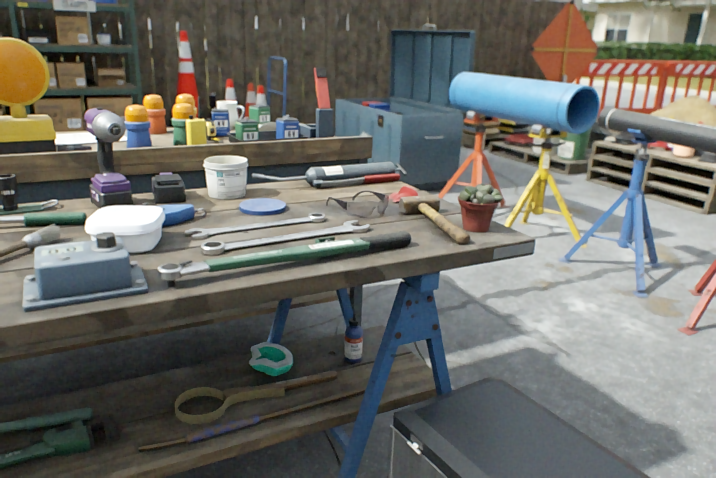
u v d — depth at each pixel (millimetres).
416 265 1268
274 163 1947
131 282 1047
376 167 1888
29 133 1687
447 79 5025
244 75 6716
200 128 1892
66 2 5157
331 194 1735
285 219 1491
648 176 5008
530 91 3655
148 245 1237
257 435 1445
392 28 7371
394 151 4754
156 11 6094
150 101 2233
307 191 1759
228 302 1090
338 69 7215
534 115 3637
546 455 1155
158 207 1320
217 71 6565
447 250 1312
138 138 1947
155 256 1222
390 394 1628
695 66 9824
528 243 1404
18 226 1372
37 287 981
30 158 1615
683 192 4722
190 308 1059
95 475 1299
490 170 4447
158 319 1038
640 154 3118
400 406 1624
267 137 2123
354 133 5344
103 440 1410
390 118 4744
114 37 5993
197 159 1826
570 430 1232
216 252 1235
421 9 7471
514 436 1207
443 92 5129
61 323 963
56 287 987
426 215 1512
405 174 1938
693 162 4641
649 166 4975
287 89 7000
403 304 1355
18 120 1668
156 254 1233
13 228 1358
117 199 1508
